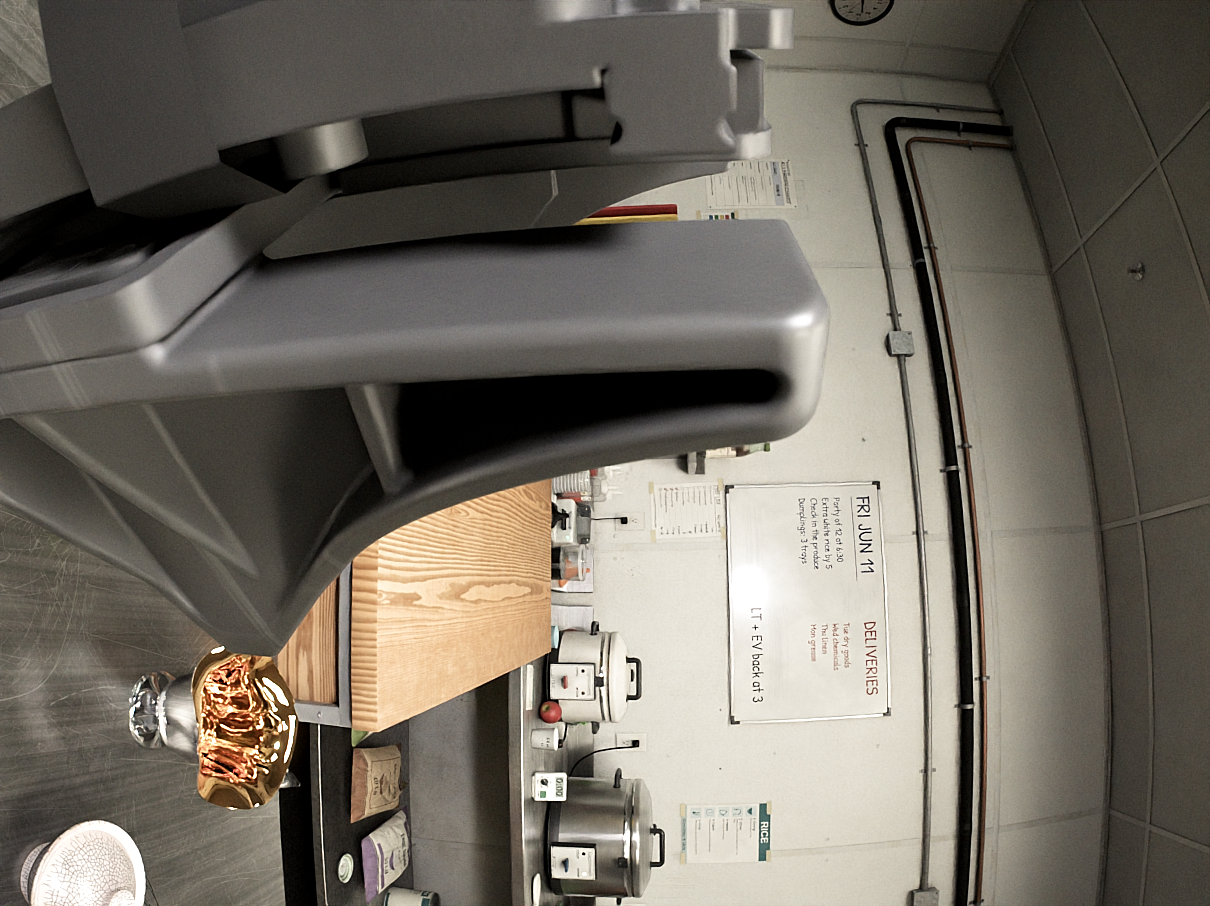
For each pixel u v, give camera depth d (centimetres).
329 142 5.2
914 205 278.3
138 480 6.6
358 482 7.5
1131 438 214.1
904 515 247.0
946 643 234.1
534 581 152.3
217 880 50.7
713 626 243.7
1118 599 221.3
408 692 76.6
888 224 276.8
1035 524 241.1
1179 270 177.0
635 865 177.1
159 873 43.2
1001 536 241.1
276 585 9.3
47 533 37.5
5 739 31.1
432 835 232.3
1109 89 196.3
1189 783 164.5
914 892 209.4
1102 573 232.6
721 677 239.0
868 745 228.0
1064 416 250.0
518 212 10.7
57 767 35.2
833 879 216.7
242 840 56.1
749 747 232.0
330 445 7.2
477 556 108.7
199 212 5.1
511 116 6.4
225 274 5.1
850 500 249.2
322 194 6.7
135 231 6.2
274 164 6.5
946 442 247.9
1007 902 206.1
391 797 198.5
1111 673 221.8
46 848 29.9
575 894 183.2
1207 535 170.2
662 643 243.7
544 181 10.4
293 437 7.1
